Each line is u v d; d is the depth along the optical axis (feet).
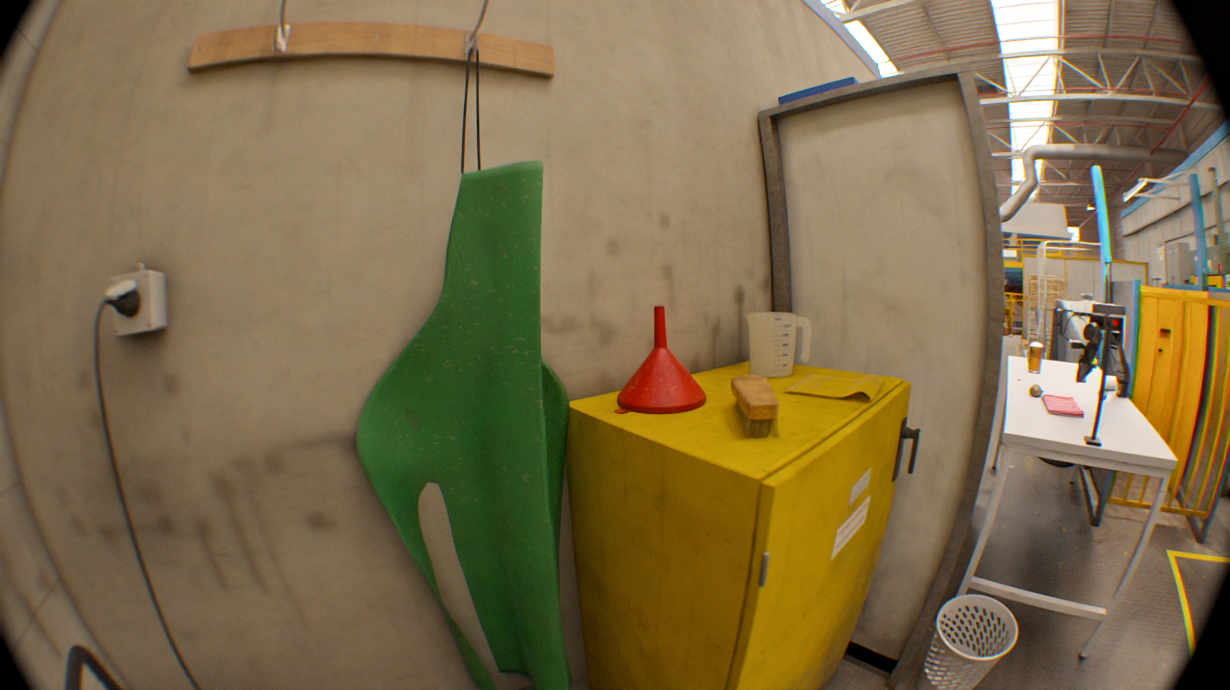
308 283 1.634
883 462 2.103
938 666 2.032
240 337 1.445
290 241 1.555
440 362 1.990
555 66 2.245
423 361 1.962
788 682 1.880
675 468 1.685
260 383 1.519
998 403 9.594
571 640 2.698
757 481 1.328
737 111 3.267
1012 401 3.368
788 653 1.721
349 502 1.802
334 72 1.523
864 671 2.807
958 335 2.304
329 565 1.721
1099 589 1.747
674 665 1.805
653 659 1.968
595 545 2.357
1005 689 1.609
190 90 1.047
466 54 1.861
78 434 0.798
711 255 3.147
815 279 3.364
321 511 1.710
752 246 3.454
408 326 1.950
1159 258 6.722
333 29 1.414
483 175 1.847
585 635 2.704
